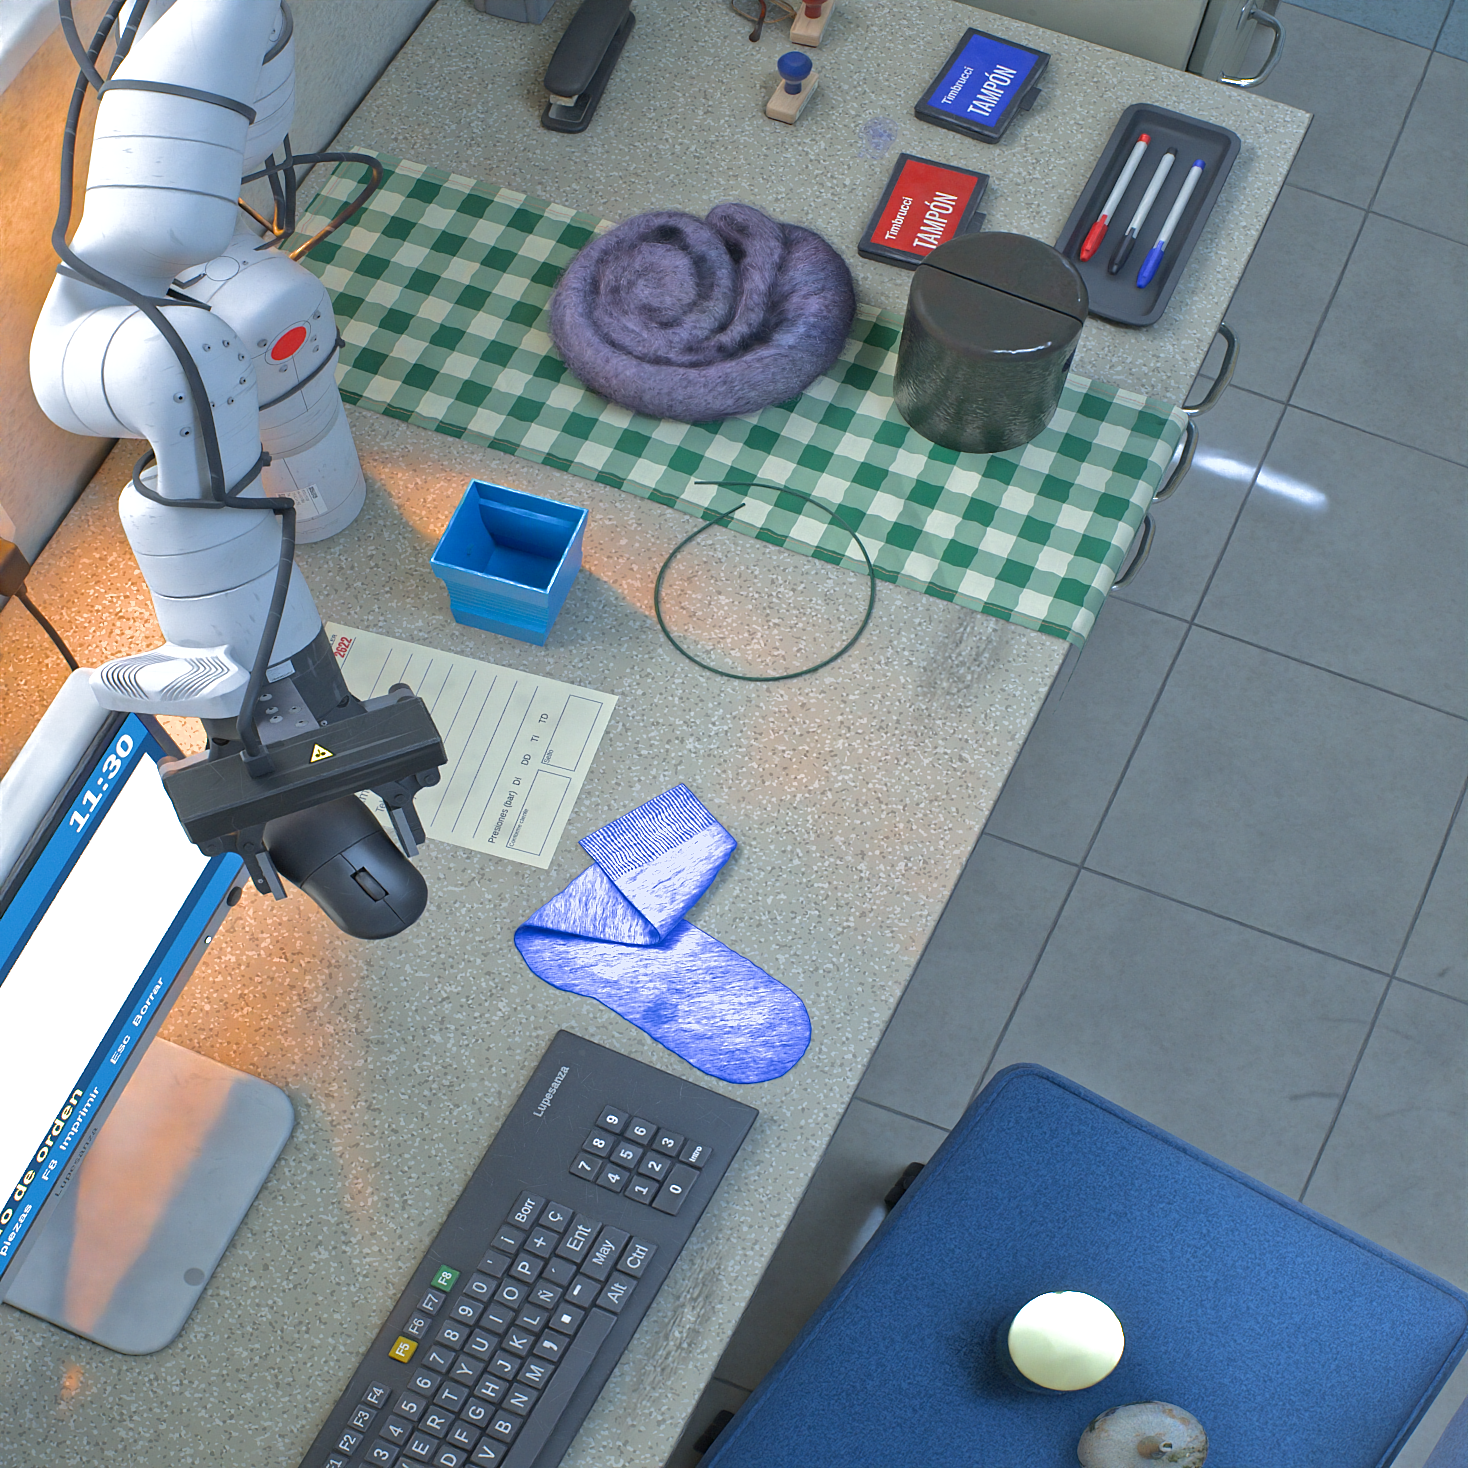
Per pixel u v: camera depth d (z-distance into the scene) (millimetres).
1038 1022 2256
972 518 1657
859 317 1728
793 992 1512
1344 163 2692
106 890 1240
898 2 1860
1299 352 2578
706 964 1518
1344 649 2425
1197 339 1724
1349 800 2353
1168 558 2468
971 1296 1697
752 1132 1474
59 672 1605
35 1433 1387
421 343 1717
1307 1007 2262
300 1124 1474
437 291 1736
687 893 1529
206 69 1020
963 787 1573
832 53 1836
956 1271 1705
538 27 1846
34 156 1398
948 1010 2261
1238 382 2560
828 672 1608
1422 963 2281
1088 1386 1585
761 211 1703
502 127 1803
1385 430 2537
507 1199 1440
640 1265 1419
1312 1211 1736
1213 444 2527
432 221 1763
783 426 1688
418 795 1568
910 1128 2211
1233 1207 1724
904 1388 1667
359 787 1063
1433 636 2432
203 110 1023
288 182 1290
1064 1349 1595
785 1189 1459
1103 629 2432
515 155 1791
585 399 1697
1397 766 2369
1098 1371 1588
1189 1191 1727
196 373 1013
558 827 1559
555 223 1763
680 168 1786
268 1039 1497
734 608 1628
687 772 1577
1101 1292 1691
